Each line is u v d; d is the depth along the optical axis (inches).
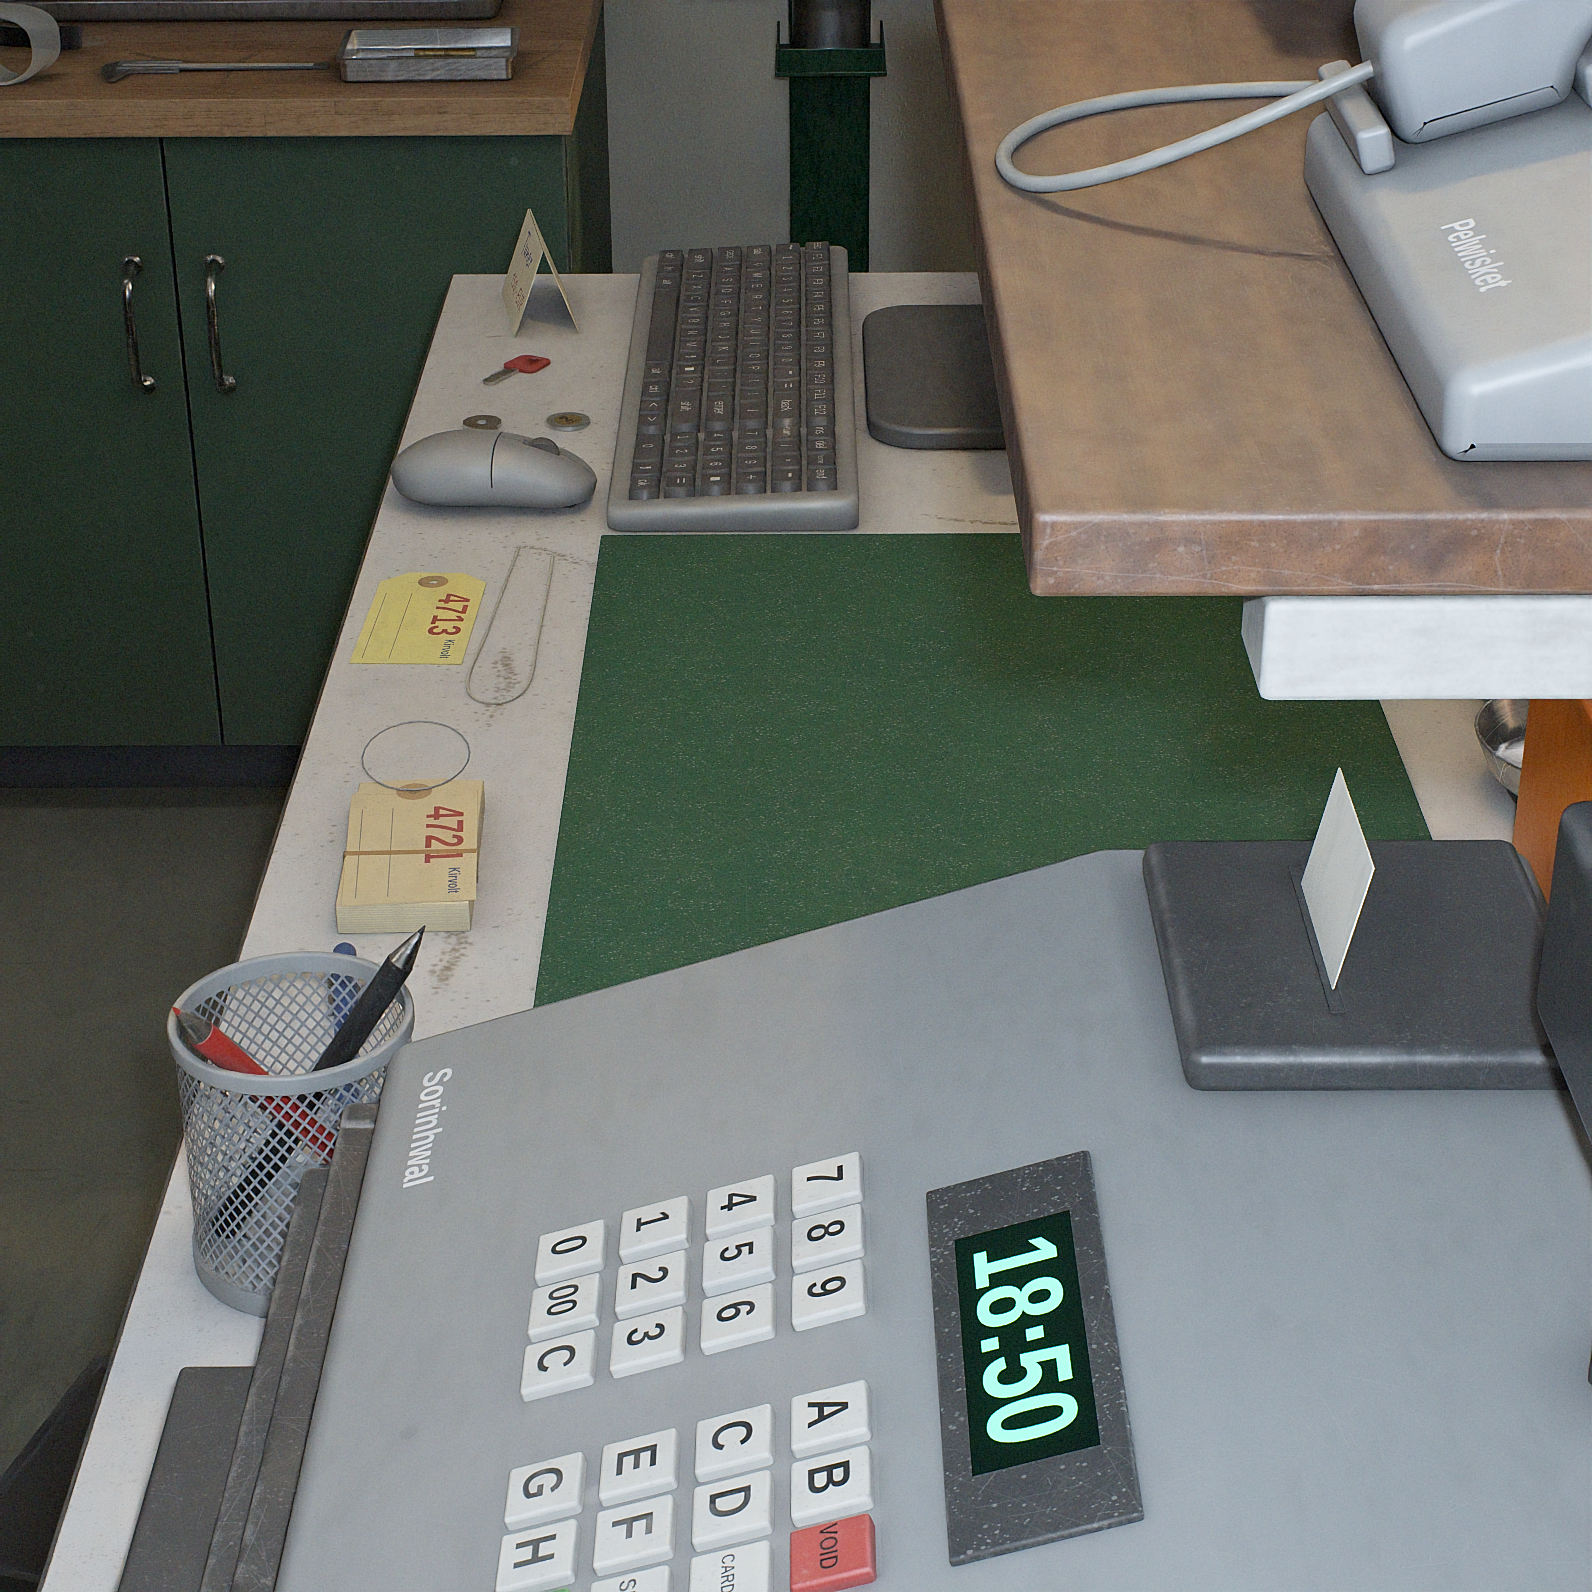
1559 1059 28.19
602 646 59.44
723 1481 28.26
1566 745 47.04
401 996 41.05
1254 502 22.75
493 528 64.97
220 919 125.17
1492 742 54.47
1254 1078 31.64
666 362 71.83
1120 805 53.53
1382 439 23.87
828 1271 30.56
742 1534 27.64
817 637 59.75
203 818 132.90
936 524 65.04
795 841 52.43
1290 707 56.91
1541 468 23.32
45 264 121.88
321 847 52.58
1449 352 23.41
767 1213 31.79
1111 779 54.40
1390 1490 26.27
